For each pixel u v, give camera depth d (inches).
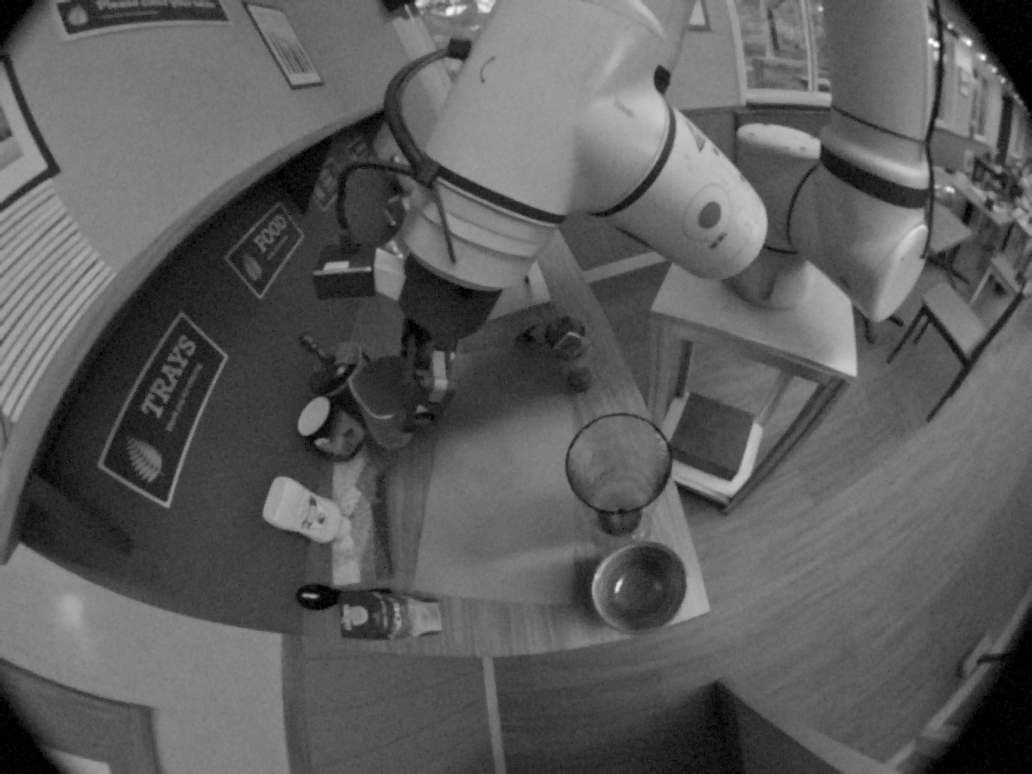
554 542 14.63
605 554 13.54
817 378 15.44
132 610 6.31
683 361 41.67
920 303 36.37
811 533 31.09
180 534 10.39
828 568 26.61
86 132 5.61
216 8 12.44
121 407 9.17
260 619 12.46
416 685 22.18
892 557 20.52
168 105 11.70
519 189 6.07
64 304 4.05
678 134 5.59
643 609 11.13
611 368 19.66
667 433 45.06
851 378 13.18
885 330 39.81
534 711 30.75
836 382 14.30
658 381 27.95
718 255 7.98
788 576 29.43
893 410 32.08
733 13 27.79
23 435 2.05
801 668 19.84
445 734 21.03
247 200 20.31
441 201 6.41
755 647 25.63
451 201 6.42
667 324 21.87
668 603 9.89
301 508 15.36
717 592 33.17
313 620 15.20
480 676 32.79
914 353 33.39
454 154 5.85
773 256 15.98
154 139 11.32
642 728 24.43
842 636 19.03
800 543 31.22
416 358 10.25
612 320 69.58
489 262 7.37
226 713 7.24
